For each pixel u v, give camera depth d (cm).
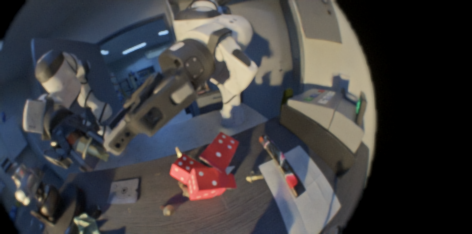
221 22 12.9
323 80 22.5
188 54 11.2
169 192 29.3
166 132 82.6
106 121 104.1
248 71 11.2
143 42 429.3
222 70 14.9
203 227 17.9
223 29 10.9
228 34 12.0
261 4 80.3
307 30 16.2
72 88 20.1
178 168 26.3
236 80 14.0
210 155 18.0
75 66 29.0
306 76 35.1
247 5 86.2
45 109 10.8
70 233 10.5
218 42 11.4
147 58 575.8
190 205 24.2
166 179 34.0
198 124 79.9
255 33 99.1
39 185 12.7
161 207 24.1
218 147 20.1
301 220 7.1
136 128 9.8
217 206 21.8
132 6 81.7
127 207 26.1
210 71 13.5
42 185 14.7
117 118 15.0
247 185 23.7
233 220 17.1
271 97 149.2
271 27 90.1
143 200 28.1
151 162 42.8
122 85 628.1
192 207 23.5
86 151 10.1
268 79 133.5
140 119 8.5
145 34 334.6
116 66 564.7
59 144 10.6
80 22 71.1
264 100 151.0
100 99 100.3
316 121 17.7
